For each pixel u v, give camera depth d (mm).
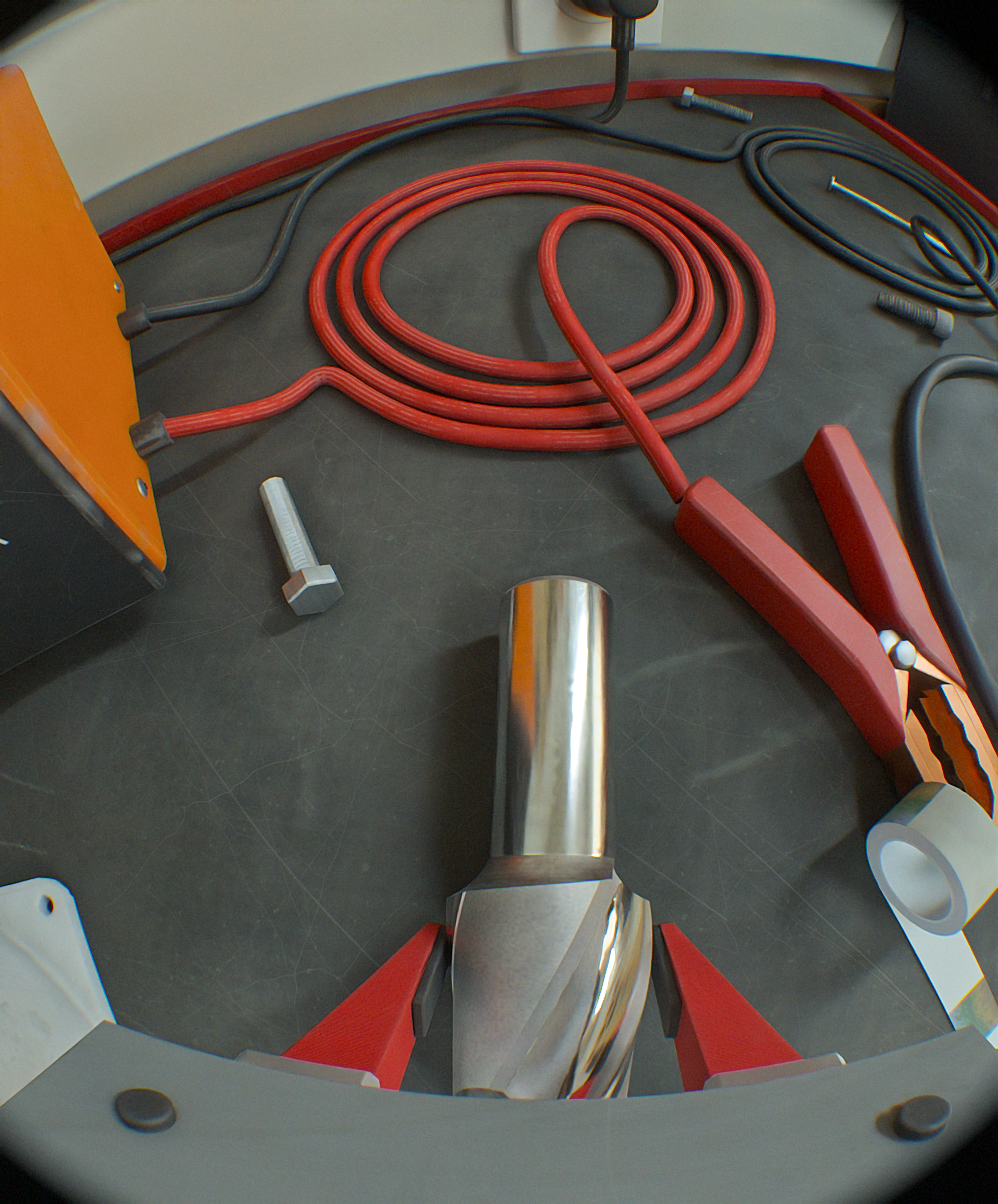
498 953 107
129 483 151
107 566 142
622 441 181
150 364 214
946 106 259
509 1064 96
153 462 195
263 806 150
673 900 136
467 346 205
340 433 193
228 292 227
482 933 110
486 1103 51
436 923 129
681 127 273
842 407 190
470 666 162
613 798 127
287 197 255
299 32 192
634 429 171
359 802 150
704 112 284
